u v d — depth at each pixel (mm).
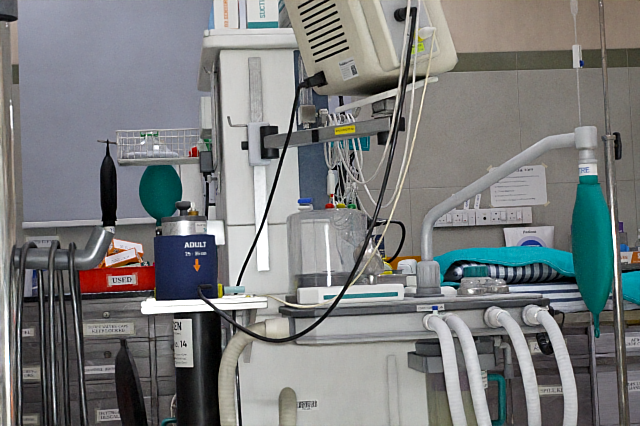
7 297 1151
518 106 6145
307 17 2151
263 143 2346
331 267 2425
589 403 5322
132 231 5920
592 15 6216
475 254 3192
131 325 5146
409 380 2445
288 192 2419
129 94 5895
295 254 2416
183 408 2451
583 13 6212
